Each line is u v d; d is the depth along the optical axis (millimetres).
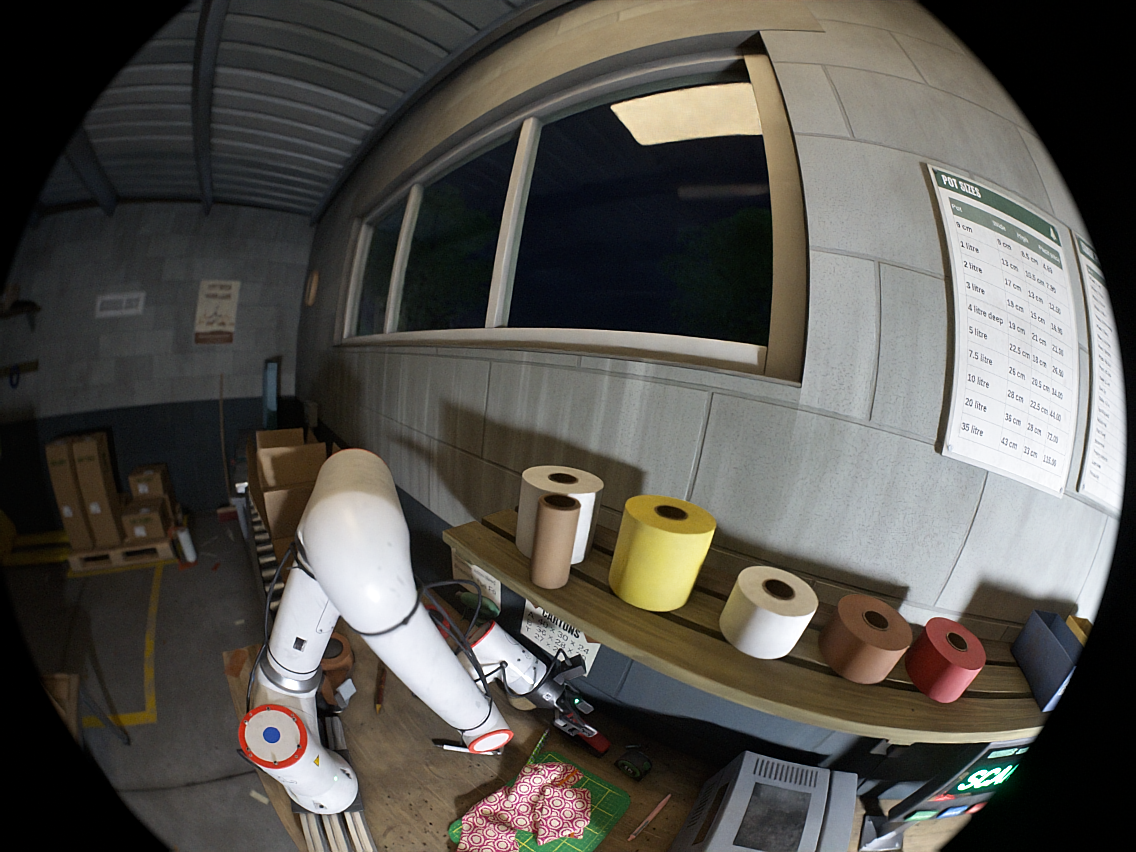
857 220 237
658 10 264
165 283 1171
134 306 950
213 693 579
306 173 1436
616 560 357
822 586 316
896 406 250
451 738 448
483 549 413
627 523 342
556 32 446
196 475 1802
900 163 154
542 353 585
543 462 605
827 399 312
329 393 1554
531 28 494
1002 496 127
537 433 608
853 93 144
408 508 983
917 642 152
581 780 380
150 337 1190
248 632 1055
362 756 337
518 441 641
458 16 455
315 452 1045
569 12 398
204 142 535
